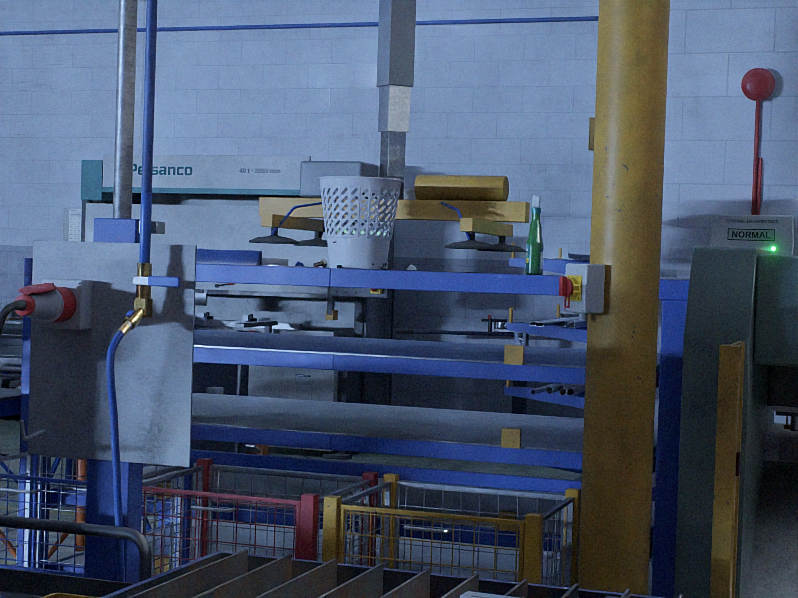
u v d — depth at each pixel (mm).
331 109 11570
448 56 11245
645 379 3781
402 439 4581
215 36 11896
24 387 4960
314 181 5095
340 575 2780
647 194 3759
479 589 2690
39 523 2803
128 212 2967
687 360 3976
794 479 4456
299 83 11657
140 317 2843
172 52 12027
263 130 11766
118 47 2958
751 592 4138
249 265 4684
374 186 4660
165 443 2913
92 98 12280
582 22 10898
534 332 7501
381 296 9658
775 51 6473
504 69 11100
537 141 11023
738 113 6529
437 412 5446
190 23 11969
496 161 11130
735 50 6530
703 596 3970
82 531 2771
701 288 4024
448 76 11247
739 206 6533
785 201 6467
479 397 11199
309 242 5332
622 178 3753
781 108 6468
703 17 6574
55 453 2997
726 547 3619
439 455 4528
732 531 3617
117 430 2767
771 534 4297
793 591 4115
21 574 2807
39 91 12448
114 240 2951
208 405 5423
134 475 2969
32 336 3011
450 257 11261
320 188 5088
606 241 3775
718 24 6553
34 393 3011
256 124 11786
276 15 11715
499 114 11118
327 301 10124
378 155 11445
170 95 12038
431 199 5038
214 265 4718
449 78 11245
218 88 11893
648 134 3754
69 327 2930
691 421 3975
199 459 4690
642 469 3787
